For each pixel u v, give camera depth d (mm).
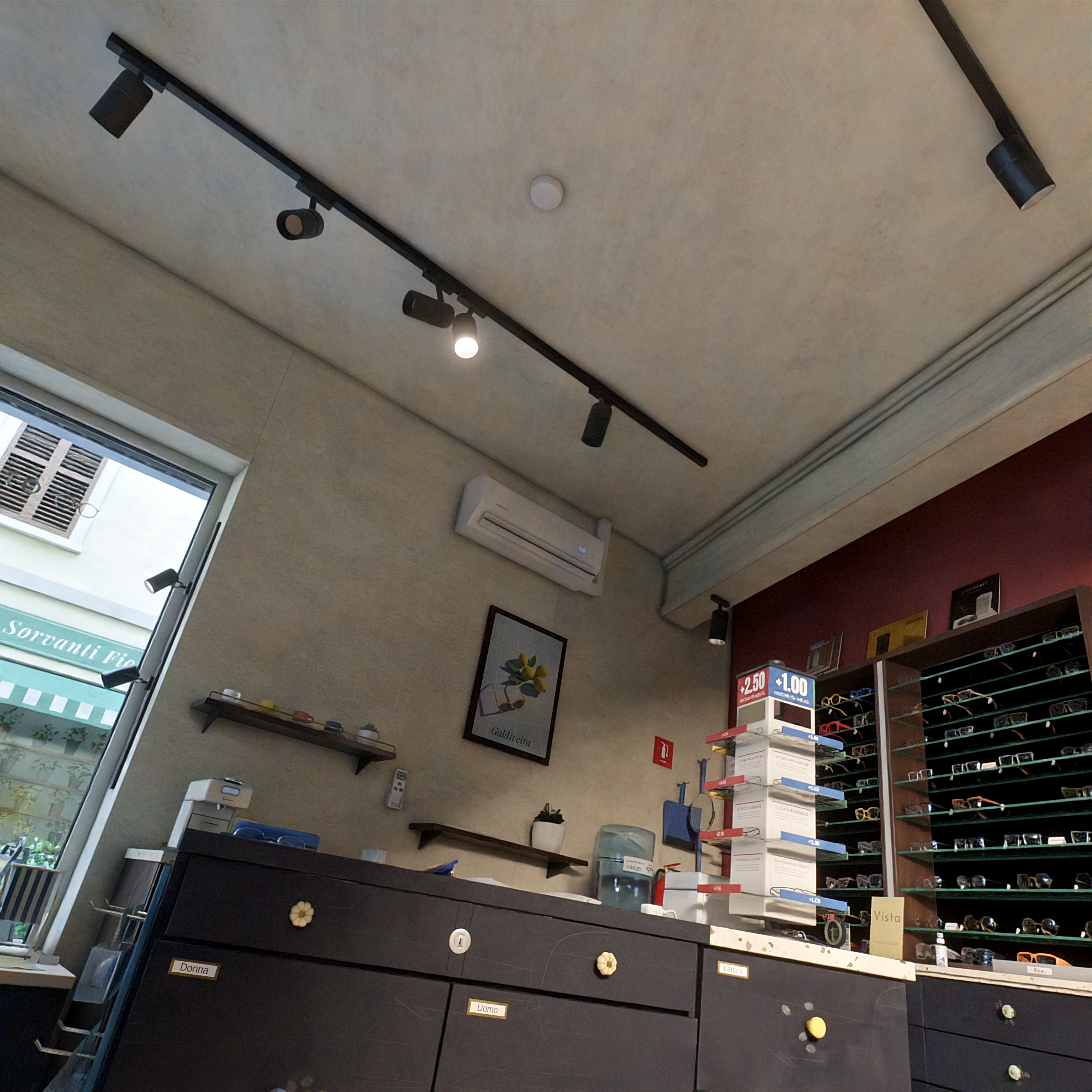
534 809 3568
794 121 2185
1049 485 3047
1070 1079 1930
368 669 3206
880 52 1992
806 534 3455
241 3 2123
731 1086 1217
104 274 2926
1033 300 2550
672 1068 1193
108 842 2453
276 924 1063
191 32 2216
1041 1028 2031
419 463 3666
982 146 2169
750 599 4856
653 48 2067
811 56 2026
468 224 2675
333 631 3149
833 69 2046
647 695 4271
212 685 2786
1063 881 2498
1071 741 2614
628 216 2549
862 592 3889
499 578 3799
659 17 1996
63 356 2752
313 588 3142
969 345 2765
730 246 2594
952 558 3401
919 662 3262
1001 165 2002
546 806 3502
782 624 4451
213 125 2477
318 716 3013
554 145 2361
